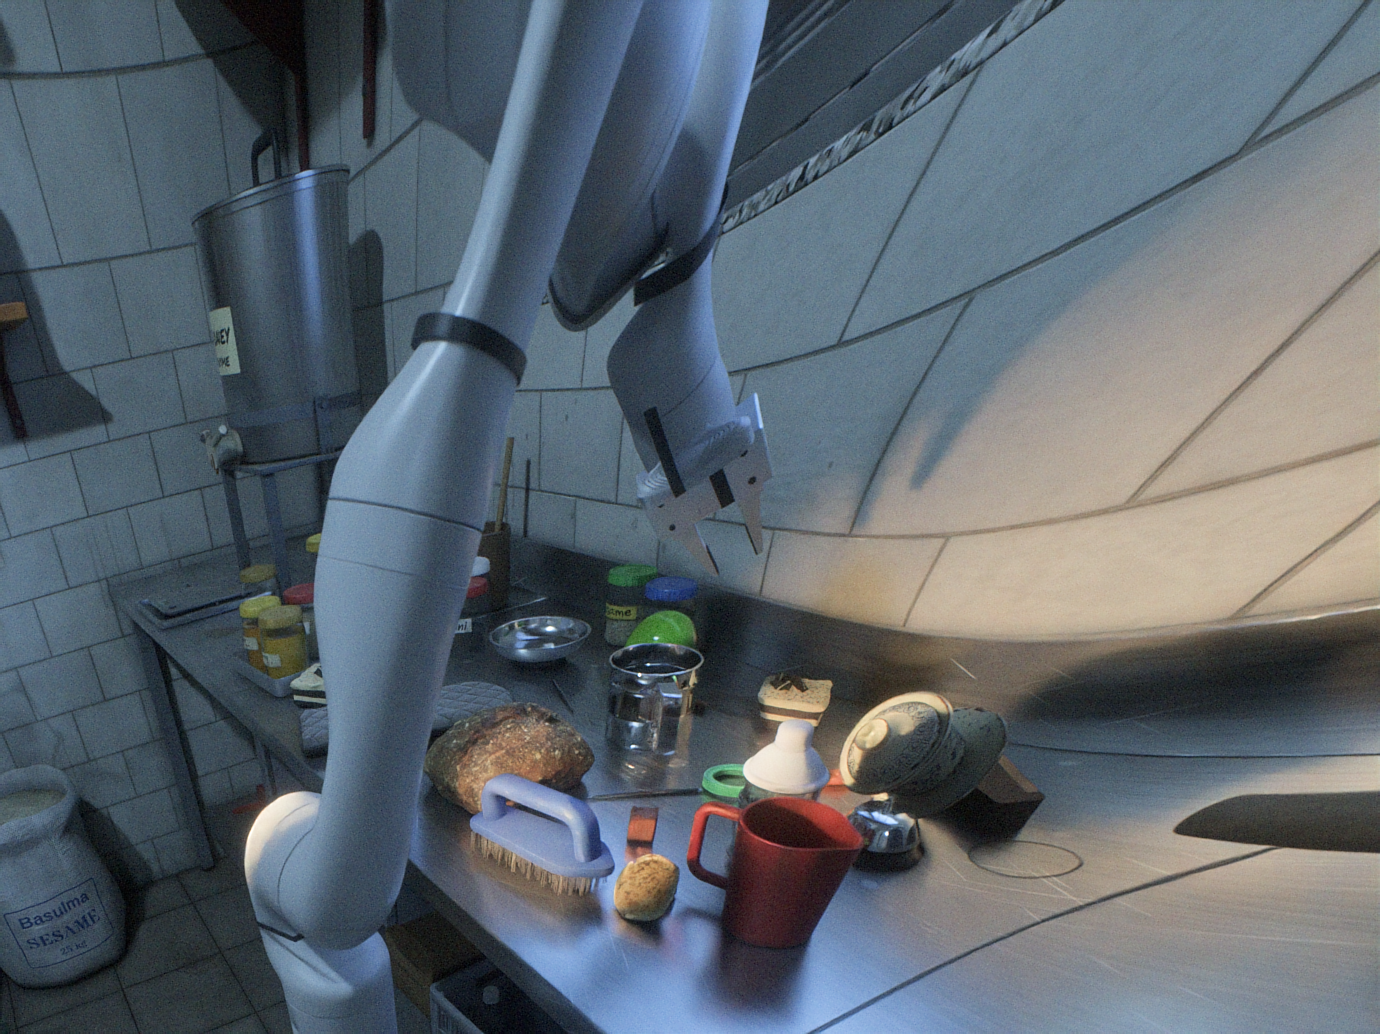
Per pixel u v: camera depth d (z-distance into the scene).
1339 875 0.606
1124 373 0.732
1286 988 0.540
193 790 2.373
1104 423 0.738
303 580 1.740
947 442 0.800
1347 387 0.685
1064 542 0.757
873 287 0.832
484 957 1.518
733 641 1.061
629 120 0.466
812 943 0.631
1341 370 0.686
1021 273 0.766
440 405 0.378
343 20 1.453
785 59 0.968
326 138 1.549
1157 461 0.725
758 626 1.014
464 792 0.842
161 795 2.400
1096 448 0.741
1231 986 0.544
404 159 1.363
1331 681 0.693
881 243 0.828
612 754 0.920
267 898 0.553
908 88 0.833
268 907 0.585
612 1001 0.619
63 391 1.729
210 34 1.594
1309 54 0.700
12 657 2.022
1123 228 0.735
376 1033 0.627
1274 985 0.542
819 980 0.599
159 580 1.968
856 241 0.841
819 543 0.911
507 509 1.420
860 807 0.697
